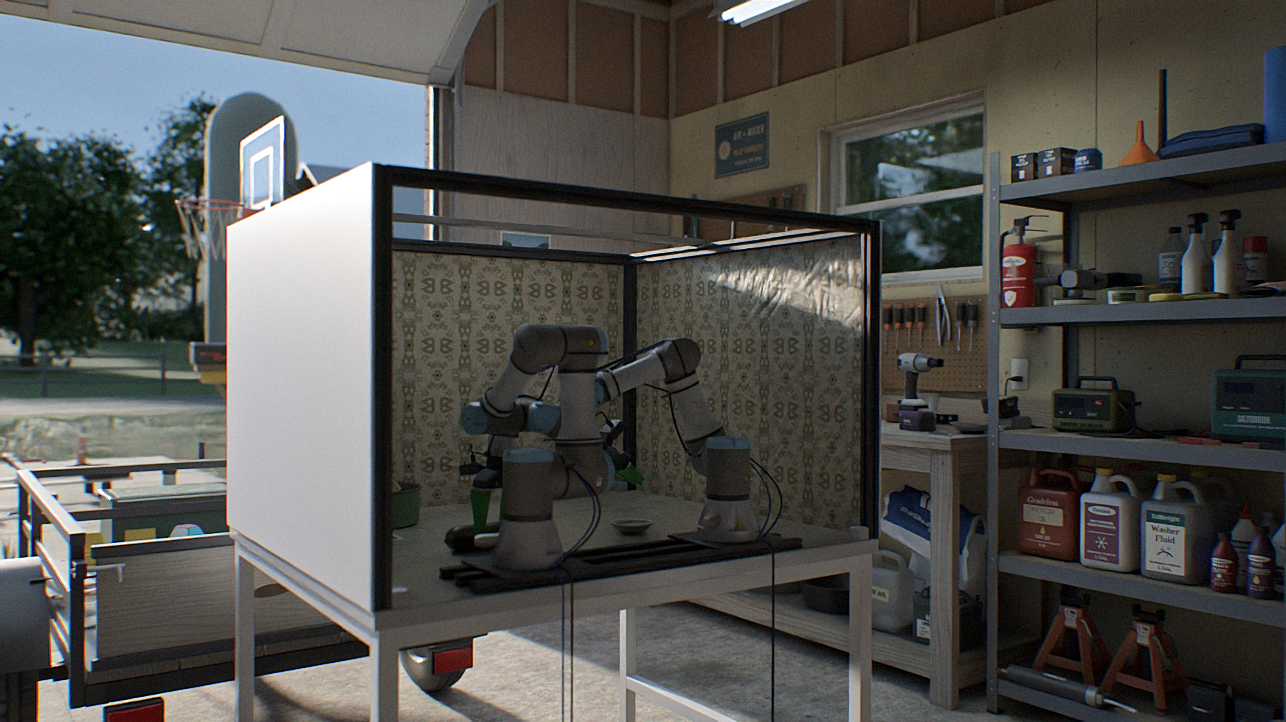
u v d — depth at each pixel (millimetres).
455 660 2866
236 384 2296
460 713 3265
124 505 3824
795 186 4628
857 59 4378
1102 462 3454
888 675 3667
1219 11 3142
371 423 1565
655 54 5414
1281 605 2612
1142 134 3003
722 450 2045
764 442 2530
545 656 3886
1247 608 2649
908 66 4130
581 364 1872
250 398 2189
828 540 2192
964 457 3371
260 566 2182
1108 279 3182
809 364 2398
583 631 4239
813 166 4568
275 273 2021
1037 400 3654
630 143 5300
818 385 2373
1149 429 3322
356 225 1619
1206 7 3174
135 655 2392
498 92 4844
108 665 2359
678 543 2090
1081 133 3516
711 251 2659
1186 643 3225
